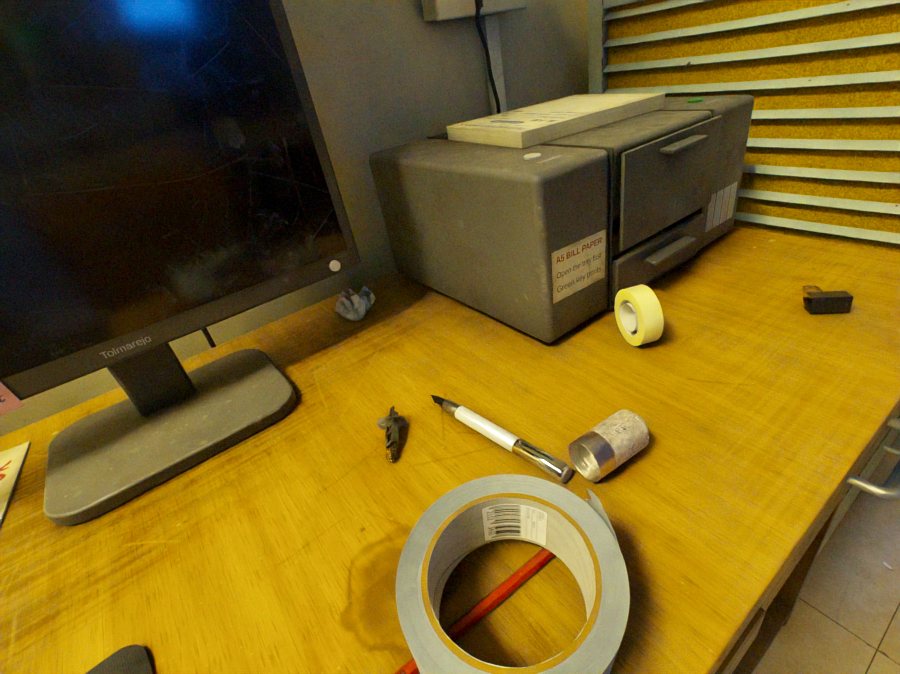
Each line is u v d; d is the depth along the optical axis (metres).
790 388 0.363
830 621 0.888
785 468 0.303
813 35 0.529
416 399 0.422
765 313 0.454
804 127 0.571
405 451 0.368
